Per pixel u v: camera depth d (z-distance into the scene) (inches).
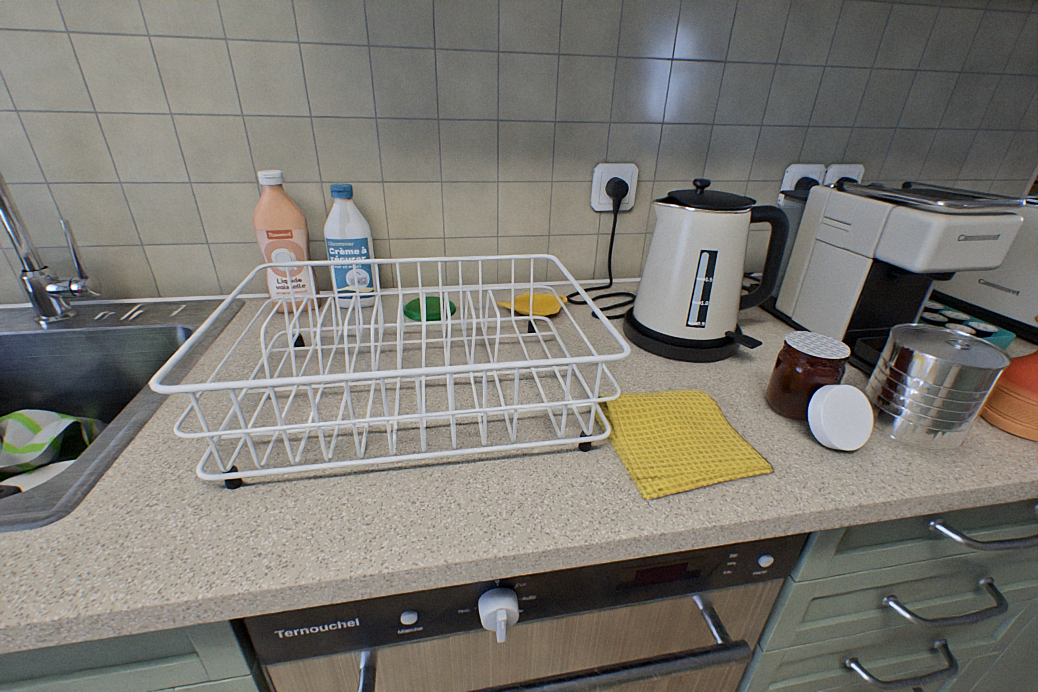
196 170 29.56
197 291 32.92
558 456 19.63
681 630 22.97
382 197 32.29
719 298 25.88
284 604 14.56
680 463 19.04
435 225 33.81
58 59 25.95
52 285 28.35
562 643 21.60
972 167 39.71
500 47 29.50
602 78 31.37
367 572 14.68
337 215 29.56
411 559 15.13
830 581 22.96
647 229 36.93
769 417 22.43
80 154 28.10
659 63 31.59
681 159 34.86
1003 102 37.48
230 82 27.82
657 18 30.34
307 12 26.98
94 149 28.11
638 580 20.09
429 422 21.43
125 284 31.86
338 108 29.42
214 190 30.25
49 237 29.78
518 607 19.50
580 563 16.28
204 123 28.51
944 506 18.82
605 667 19.84
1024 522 24.17
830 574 22.66
